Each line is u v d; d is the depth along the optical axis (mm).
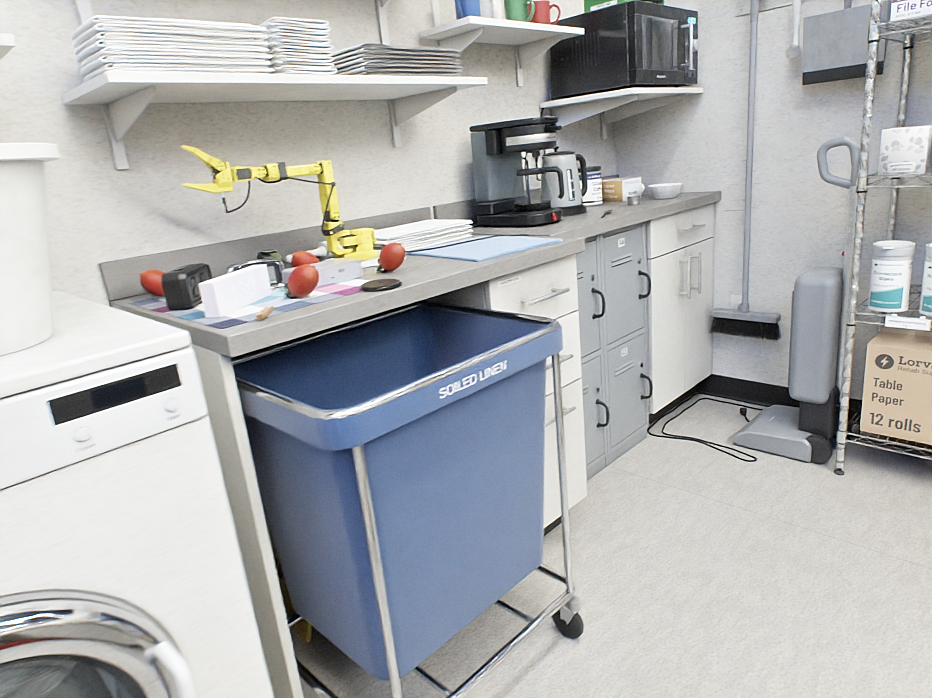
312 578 1248
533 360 1253
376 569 1035
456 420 1159
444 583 1220
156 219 1512
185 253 1551
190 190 1559
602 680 1399
